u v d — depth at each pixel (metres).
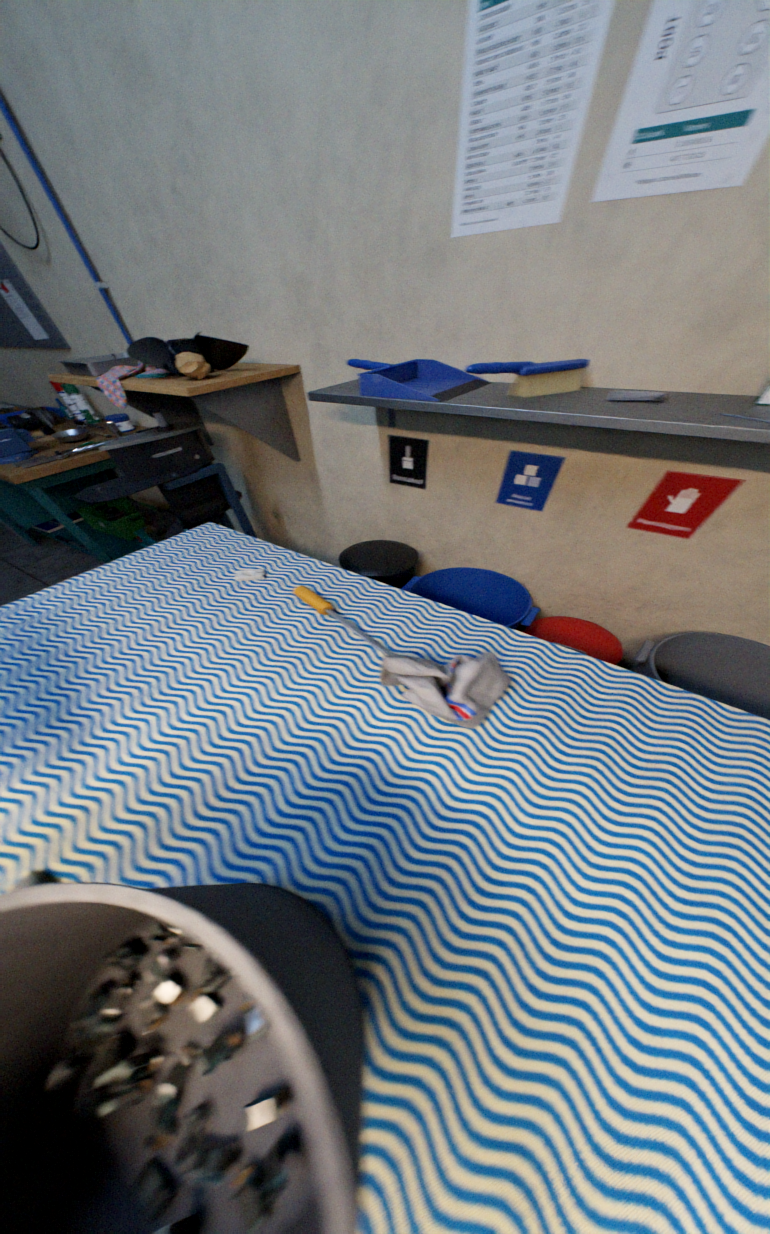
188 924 0.164
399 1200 0.242
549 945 0.331
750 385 0.661
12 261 1.345
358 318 0.905
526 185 0.610
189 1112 0.268
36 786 0.463
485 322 0.784
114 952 0.318
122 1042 0.290
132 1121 0.266
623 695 0.522
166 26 0.676
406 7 0.537
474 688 0.485
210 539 0.914
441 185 0.659
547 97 0.537
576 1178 0.245
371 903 0.359
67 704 0.556
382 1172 0.250
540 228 0.640
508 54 0.525
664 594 1.078
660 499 0.881
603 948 0.328
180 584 0.776
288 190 0.776
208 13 0.638
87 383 1.090
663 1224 0.232
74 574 2.315
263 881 0.377
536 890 0.361
